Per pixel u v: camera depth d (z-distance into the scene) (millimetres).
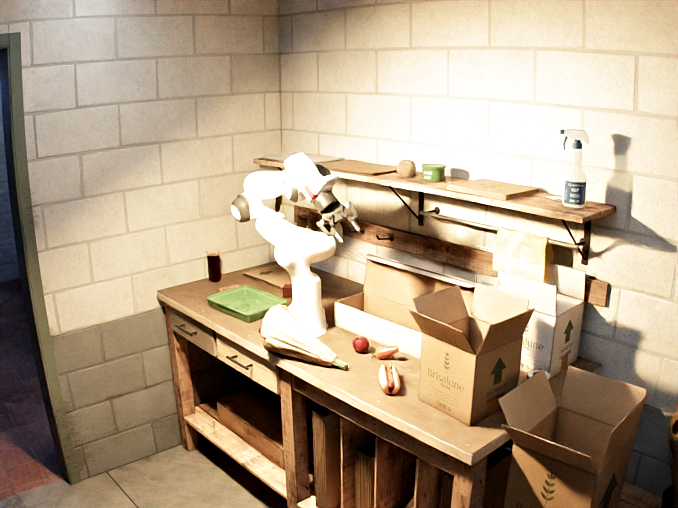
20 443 3243
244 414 3027
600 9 1915
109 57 2631
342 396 2090
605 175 2054
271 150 3331
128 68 2704
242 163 3230
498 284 2420
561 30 2048
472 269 2558
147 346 3083
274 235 2510
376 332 2430
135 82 2744
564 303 2152
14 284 5935
